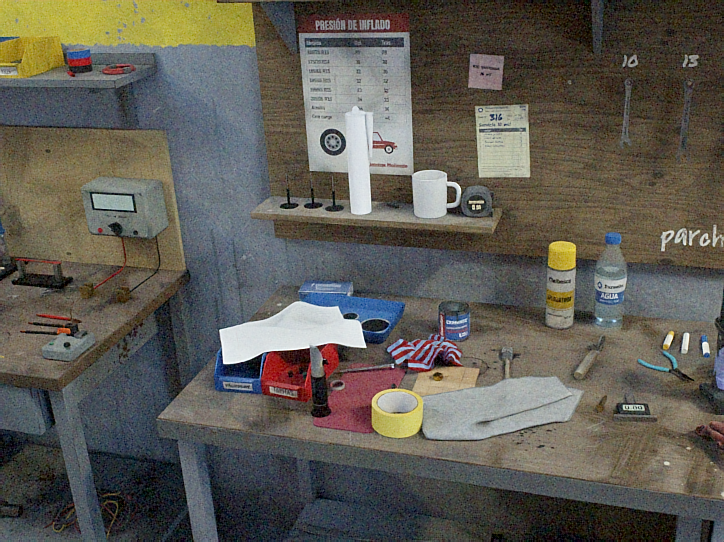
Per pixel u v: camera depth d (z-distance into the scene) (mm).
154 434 2770
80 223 2496
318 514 2539
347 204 2171
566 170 2000
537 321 2099
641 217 1990
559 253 1982
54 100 2383
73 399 2012
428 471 1639
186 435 1794
